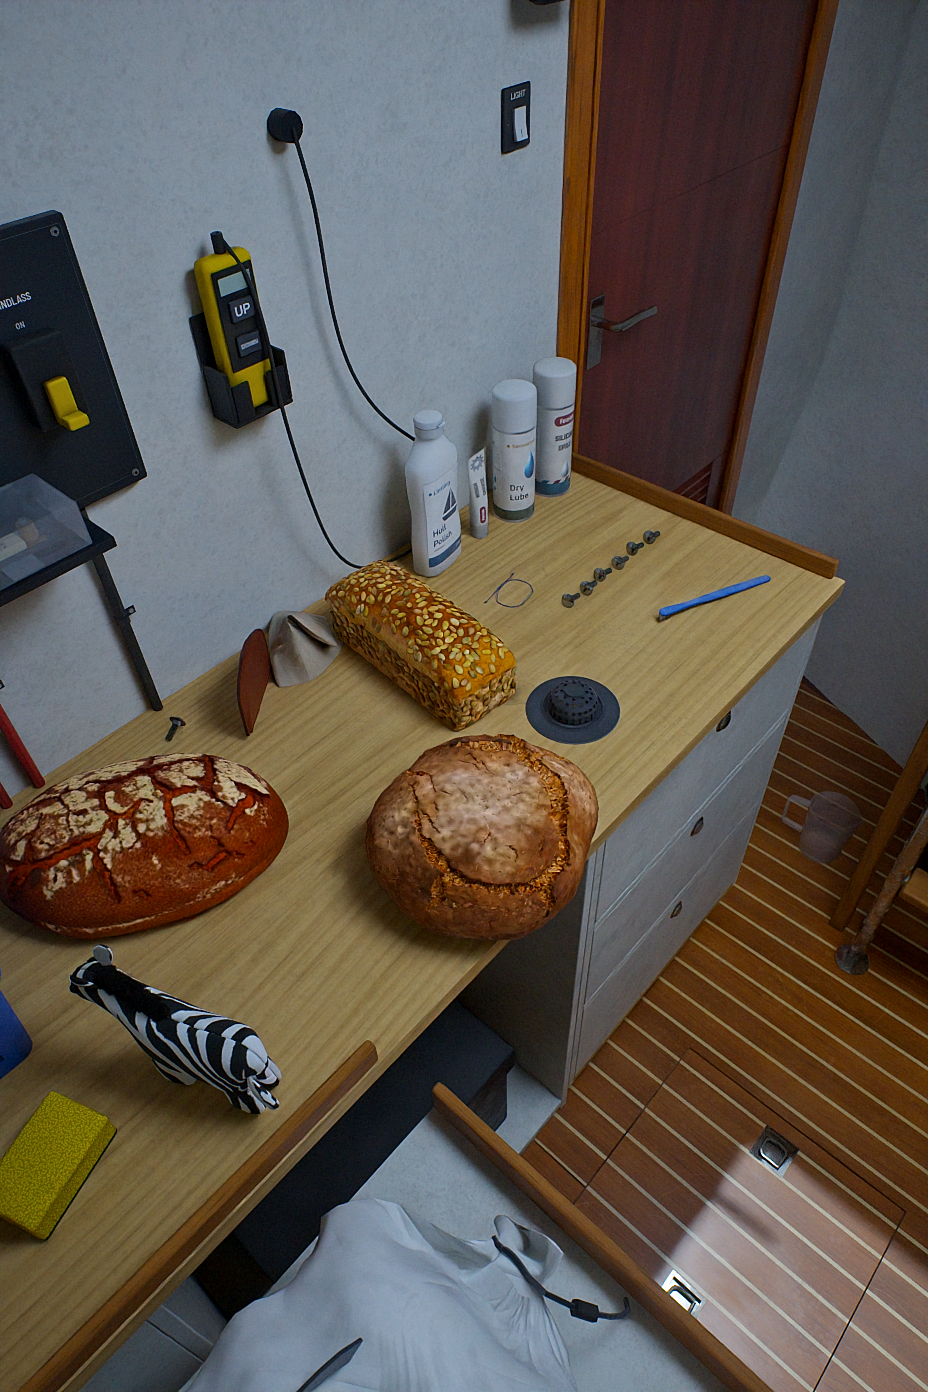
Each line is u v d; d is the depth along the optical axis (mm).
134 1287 647
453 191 1086
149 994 712
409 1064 1303
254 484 1067
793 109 1585
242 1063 695
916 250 1912
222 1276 1350
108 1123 737
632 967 1441
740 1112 1530
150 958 864
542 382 1278
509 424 1246
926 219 1868
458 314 1191
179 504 1001
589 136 1204
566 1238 861
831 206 1870
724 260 1651
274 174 901
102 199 790
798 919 1785
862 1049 1598
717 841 1476
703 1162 1477
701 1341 760
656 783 1015
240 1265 1359
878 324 2064
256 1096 717
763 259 1762
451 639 1031
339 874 925
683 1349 797
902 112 1843
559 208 1242
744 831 1608
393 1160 916
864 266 2050
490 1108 1386
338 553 1178
